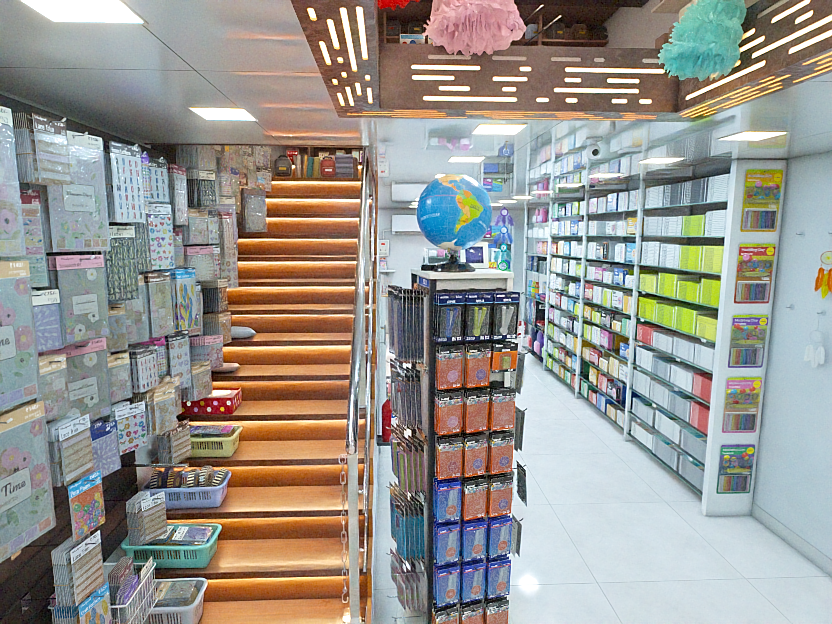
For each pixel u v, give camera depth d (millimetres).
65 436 1574
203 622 2221
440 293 1929
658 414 4105
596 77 1863
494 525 2036
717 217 3352
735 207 3097
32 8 1029
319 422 2918
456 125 2148
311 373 3096
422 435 2156
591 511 3431
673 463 3881
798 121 2055
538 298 7399
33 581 1744
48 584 1821
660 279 4062
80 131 2022
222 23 1111
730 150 2765
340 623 2218
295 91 1641
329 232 4252
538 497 3612
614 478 3897
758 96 1670
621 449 4423
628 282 4592
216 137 2431
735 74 1583
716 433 3297
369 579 2364
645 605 2563
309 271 3863
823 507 2831
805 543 2947
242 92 1654
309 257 3818
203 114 1950
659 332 4122
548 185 4773
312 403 3057
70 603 1631
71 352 1773
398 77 1832
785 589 2681
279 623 2217
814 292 2885
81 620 1664
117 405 2062
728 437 3305
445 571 2019
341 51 1268
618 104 1880
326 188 4619
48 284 1585
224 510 2497
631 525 3268
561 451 4379
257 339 3271
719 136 2372
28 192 1499
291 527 2541
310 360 3302
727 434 3302
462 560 2155
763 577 2775
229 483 2719
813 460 2896
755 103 1775
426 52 1824
